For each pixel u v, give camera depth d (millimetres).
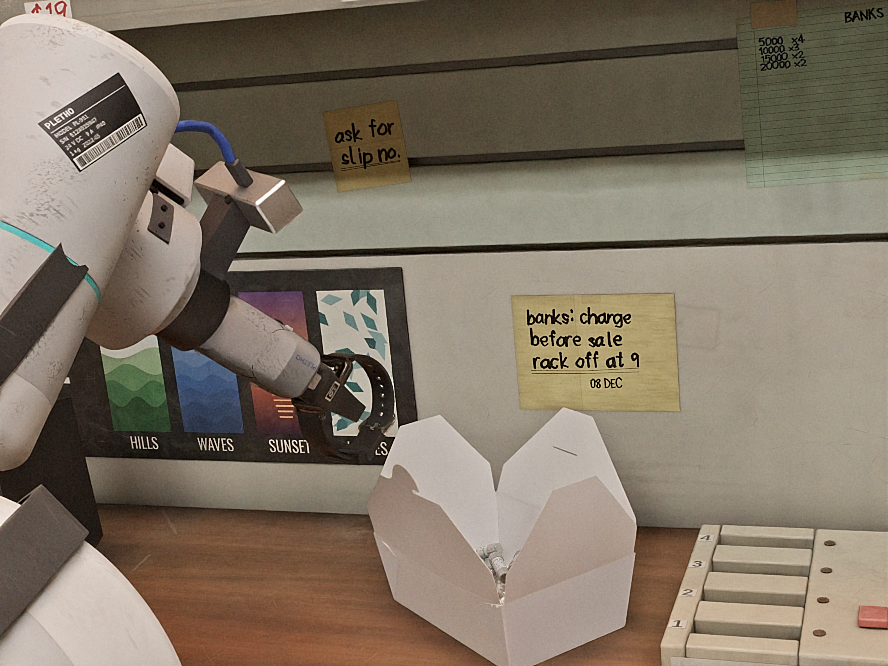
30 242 586
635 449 1195
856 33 1033
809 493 1154
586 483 952
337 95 1187
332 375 823
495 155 1168
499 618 952
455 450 1141
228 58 1212
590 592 993
